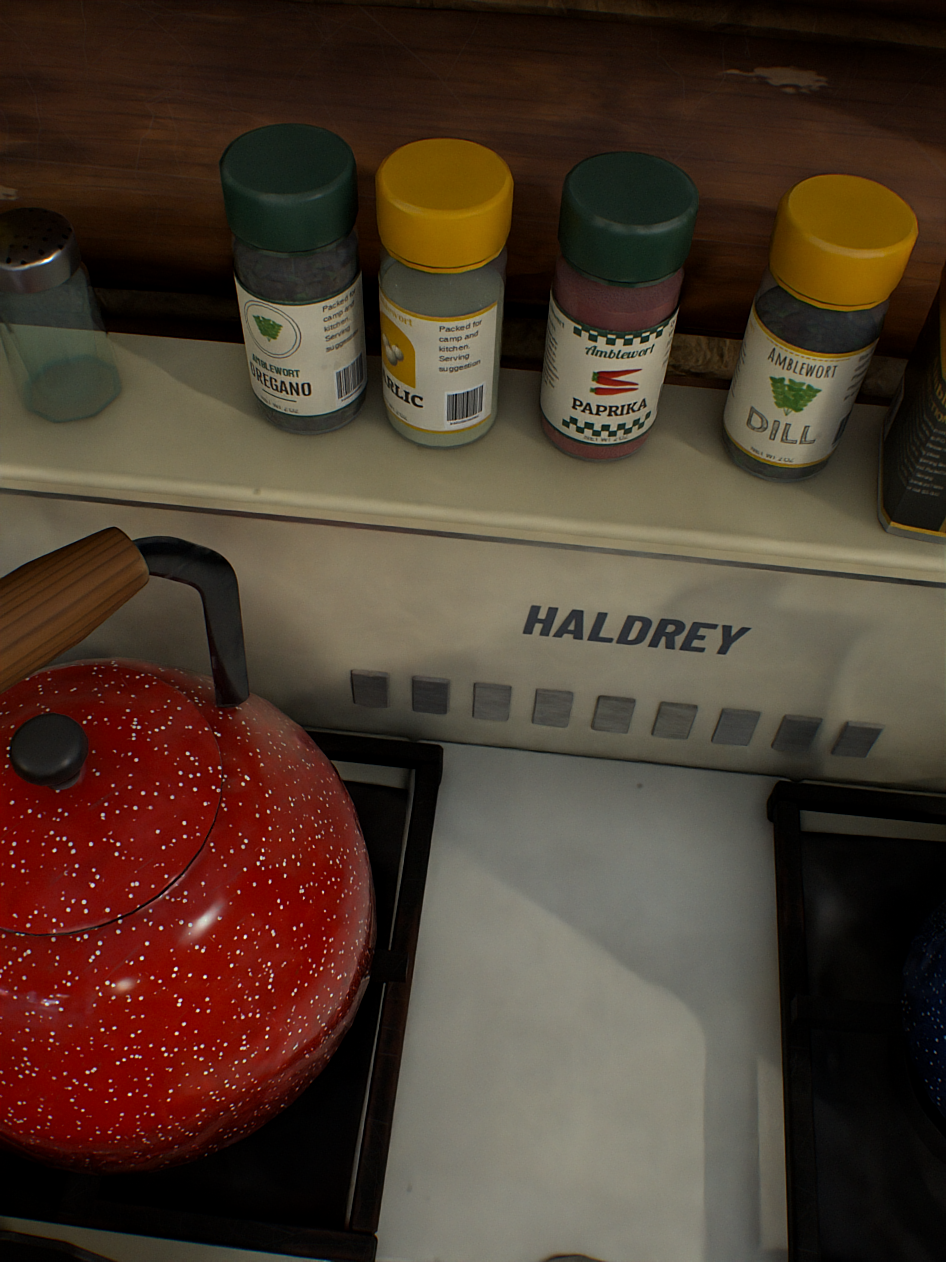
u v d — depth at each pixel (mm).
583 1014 537
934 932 494
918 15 431
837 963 561
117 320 603
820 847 588
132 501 488
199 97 470
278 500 438
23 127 476
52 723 386
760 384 414
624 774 610
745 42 463
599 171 380
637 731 596
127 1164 443
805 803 580
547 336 422
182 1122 421
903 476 413
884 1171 513
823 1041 531
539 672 562
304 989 434
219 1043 412
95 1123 410
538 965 550
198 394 464
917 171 462
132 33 467
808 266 370
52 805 393
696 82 462
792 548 431
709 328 534
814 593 494
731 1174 499
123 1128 413
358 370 439
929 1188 513
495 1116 510
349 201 382
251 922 412
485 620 533
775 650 529
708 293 503
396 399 436
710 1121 511
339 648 563
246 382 468
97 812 393
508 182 376
